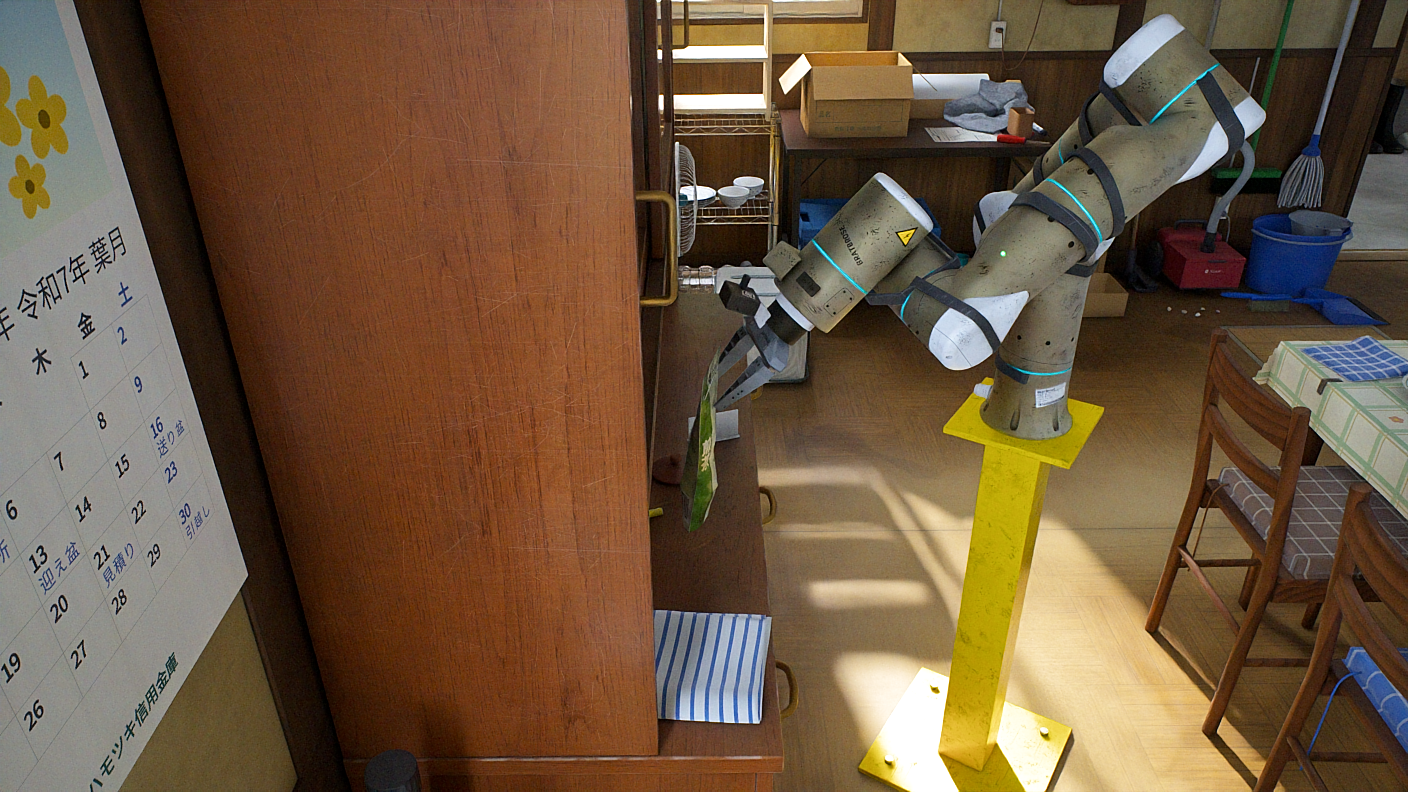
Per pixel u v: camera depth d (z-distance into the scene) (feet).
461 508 3.084
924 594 8.858
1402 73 20.790
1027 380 5.606
